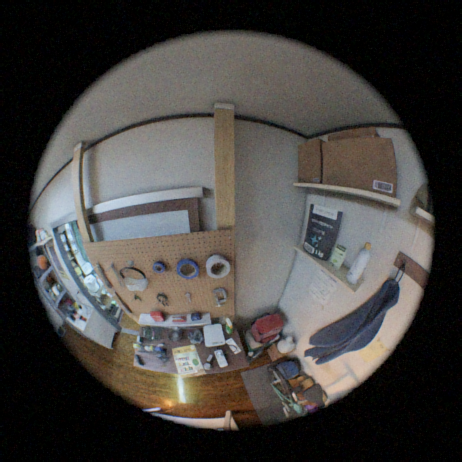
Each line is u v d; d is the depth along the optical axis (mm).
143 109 250
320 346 358
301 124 446
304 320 750
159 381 391
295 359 681
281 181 672
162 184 523
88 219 397
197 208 577
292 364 547
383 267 226
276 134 551
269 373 603
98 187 395
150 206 510
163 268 508
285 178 670
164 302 625
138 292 553
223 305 752
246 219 707
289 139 577
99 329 518
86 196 371
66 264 382
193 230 611
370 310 191
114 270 448
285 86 184
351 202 420
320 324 565
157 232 575
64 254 378
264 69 117
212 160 543
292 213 776
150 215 535
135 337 911
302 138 587
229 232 556
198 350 622
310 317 690
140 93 143
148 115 312
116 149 360
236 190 630
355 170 231
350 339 202
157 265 496
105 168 375
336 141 258
